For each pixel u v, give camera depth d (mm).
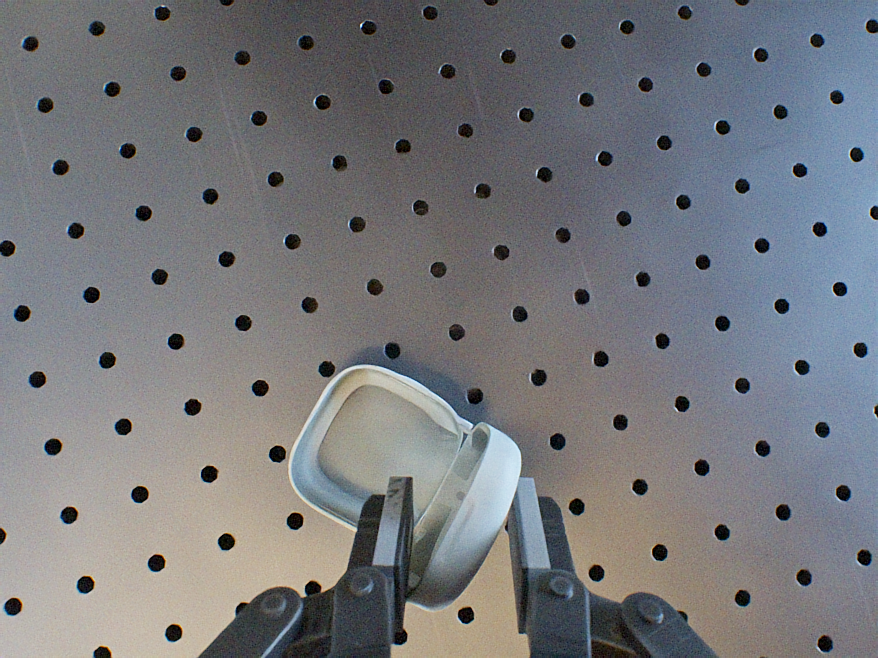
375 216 215
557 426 212
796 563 212
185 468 204
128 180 211
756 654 209
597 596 131
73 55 214
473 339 213
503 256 229
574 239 219
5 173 209
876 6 234
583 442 212
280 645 116
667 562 210
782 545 213
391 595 132
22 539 199
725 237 222
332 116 218
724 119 226
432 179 218
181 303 209
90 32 217
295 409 207
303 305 214
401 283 214
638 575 209
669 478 213
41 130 211
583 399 213
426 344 212
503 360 213
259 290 210
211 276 210
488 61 223
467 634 204
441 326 213
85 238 209
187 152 213
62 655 196
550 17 226
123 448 203
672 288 219
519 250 217
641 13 228
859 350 225
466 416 211
